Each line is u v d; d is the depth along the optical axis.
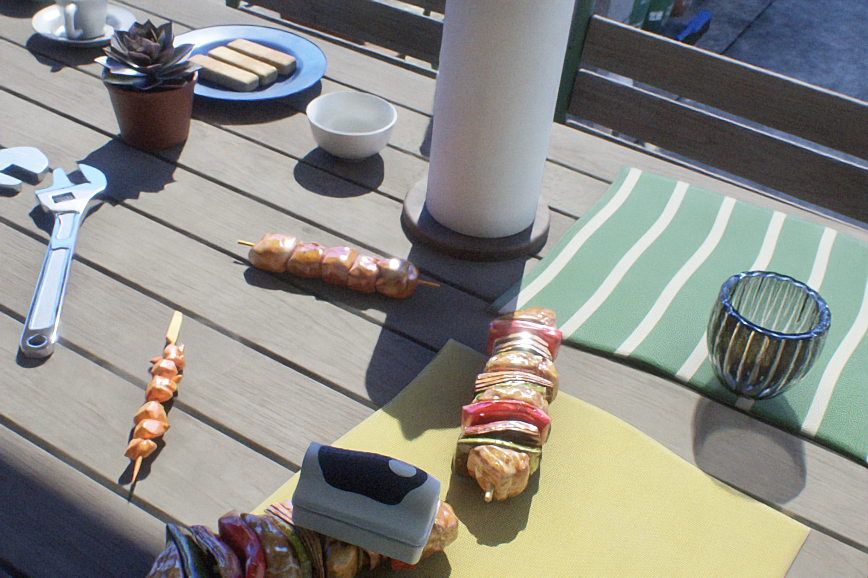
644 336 0.845
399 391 0.773
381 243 0.923
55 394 0.740
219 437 0.721
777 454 0.757
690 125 1.243
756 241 0.976
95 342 0.787
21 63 1.133
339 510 0.591
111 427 0.719
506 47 0.805
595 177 1.053
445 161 0.890
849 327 0.883
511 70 0.817
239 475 0.695
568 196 1.016
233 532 0.607
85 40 1.155
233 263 0.880
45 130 1.026
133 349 0.784
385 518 0.590
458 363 0.803
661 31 3.201
